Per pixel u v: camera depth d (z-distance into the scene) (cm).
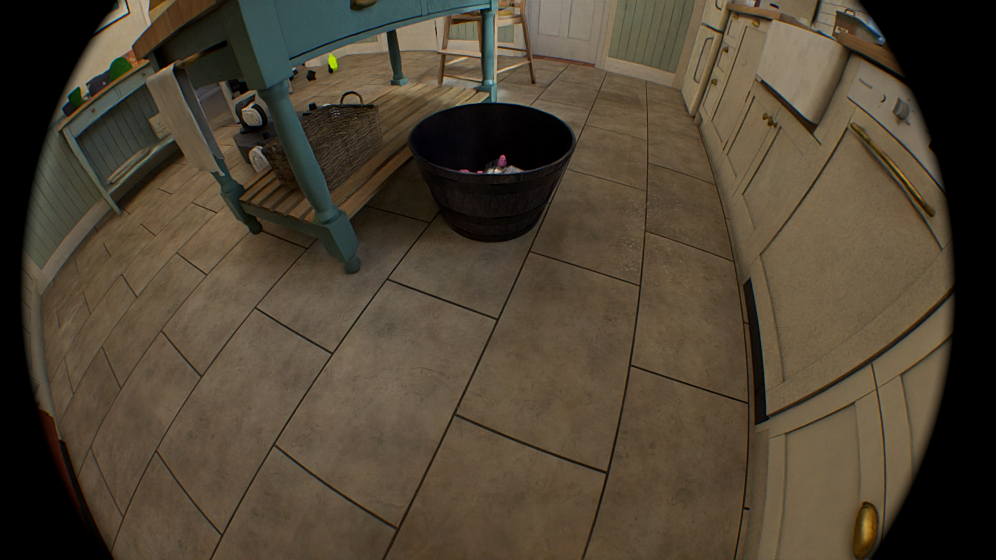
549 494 61.3
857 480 24.8
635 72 251.9
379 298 94.8
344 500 59.5
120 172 144.8
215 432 65.9
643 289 95.9
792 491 39.3
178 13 32.3
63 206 106.5
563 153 100.0
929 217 19.0
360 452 66.7
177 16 32.9
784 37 61.1
